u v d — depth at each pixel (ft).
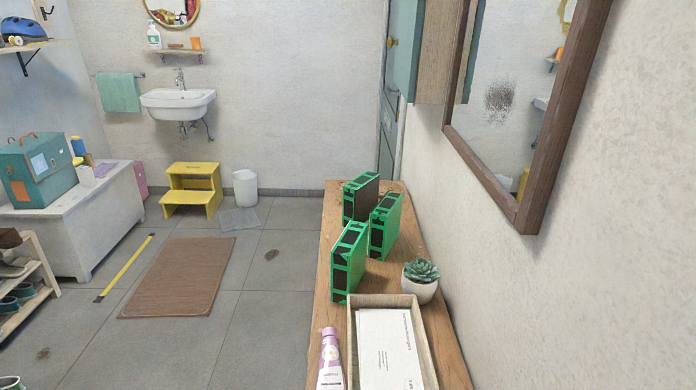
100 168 7.411
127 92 8.172
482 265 2.183
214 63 8.172
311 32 7.897
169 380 4.987
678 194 0.927
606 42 1.190
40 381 4.927
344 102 8.602
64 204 6.164
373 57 8.145
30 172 5.727
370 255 3.211
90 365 5.158
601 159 1.203
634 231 1.063
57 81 7.384
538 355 1.558
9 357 5.238
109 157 9.090
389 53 6.677
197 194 8.667
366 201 3.630
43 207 6.007
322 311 2.654
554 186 1.464
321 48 8.048
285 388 4.927
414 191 4.213
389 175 6.378
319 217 8.832
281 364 5.250
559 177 1.432
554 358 1.443
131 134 8.914
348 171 9.426
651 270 1.003
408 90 3.000
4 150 5.634
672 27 0.953
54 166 6.205
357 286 2.897
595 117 1.235
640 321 1.037
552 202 1.476
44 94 7.067
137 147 9.070
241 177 9.326
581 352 1.284
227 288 6.594
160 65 8.181
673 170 0.942
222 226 8.360
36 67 6.871
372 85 8.428
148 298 6.294
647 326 1.013
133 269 6.986
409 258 3.231
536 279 1.585
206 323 5.874
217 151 9.138
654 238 0.996
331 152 9.180
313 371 2.223
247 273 6.978
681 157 0.921
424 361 2.261
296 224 8.531
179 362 5.236
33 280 6.574
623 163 1.109
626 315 1.087
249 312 6.103
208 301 6.254
